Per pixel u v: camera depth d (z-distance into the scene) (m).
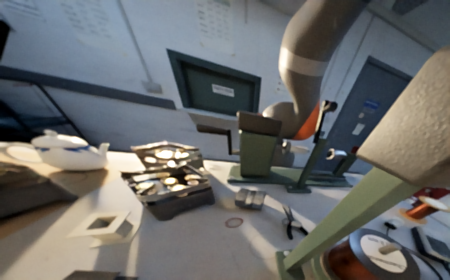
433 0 1.307
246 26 1.215
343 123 2.159
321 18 0.246
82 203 0.245
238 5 1.122
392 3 1.273
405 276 0.148
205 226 0.256
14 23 1.001
